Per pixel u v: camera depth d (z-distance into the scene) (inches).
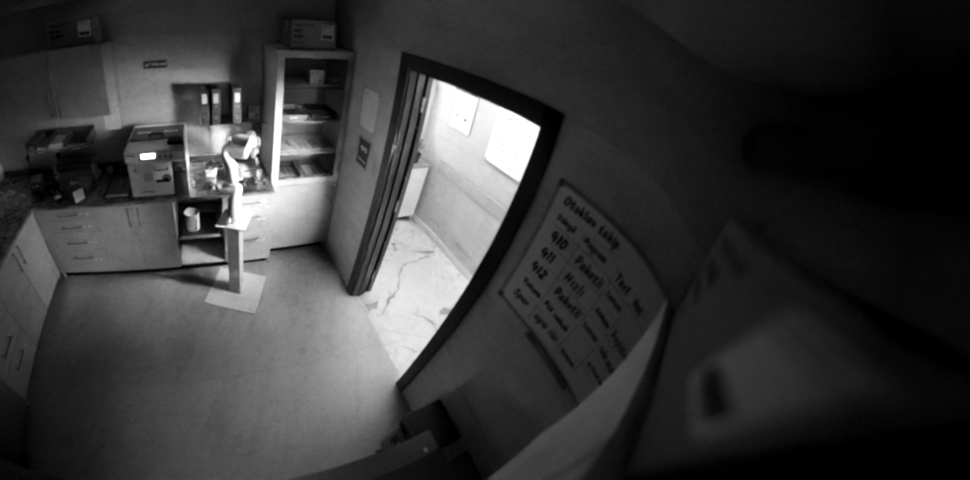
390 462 30.98
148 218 97.18
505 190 89.04
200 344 86.11
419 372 63.77
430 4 54.82
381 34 74.76
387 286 107.22
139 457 52.51
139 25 88.81
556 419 20.77
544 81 33.02
